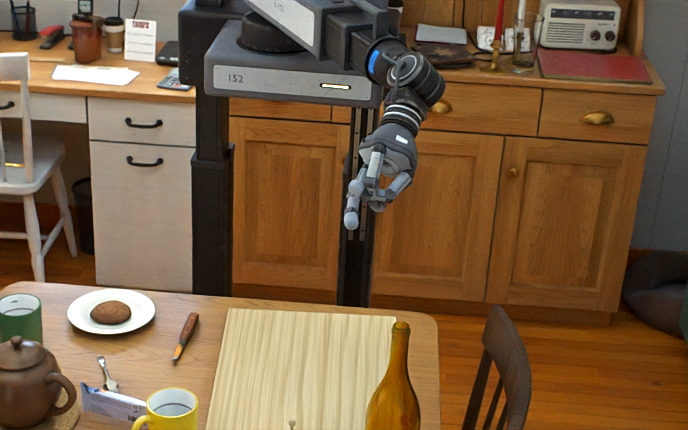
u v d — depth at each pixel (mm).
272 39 2186
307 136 3478
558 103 3370
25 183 3487
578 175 3469
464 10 3700
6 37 3801
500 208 3535
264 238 3647
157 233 3616
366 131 2518
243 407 1996
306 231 3624
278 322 2255
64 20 3852
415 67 1726
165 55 3647
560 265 3608
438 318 3749
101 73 3511
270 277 3708
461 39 3582
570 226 3546
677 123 3848
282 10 2089
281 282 3713
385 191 1671
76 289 2345
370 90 2178
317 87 2187
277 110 3448
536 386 3422
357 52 1871
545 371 3496
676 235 4032
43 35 3691
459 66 3365
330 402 2022
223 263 2702
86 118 3462
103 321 2208
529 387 1871
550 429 3232
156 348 2162
